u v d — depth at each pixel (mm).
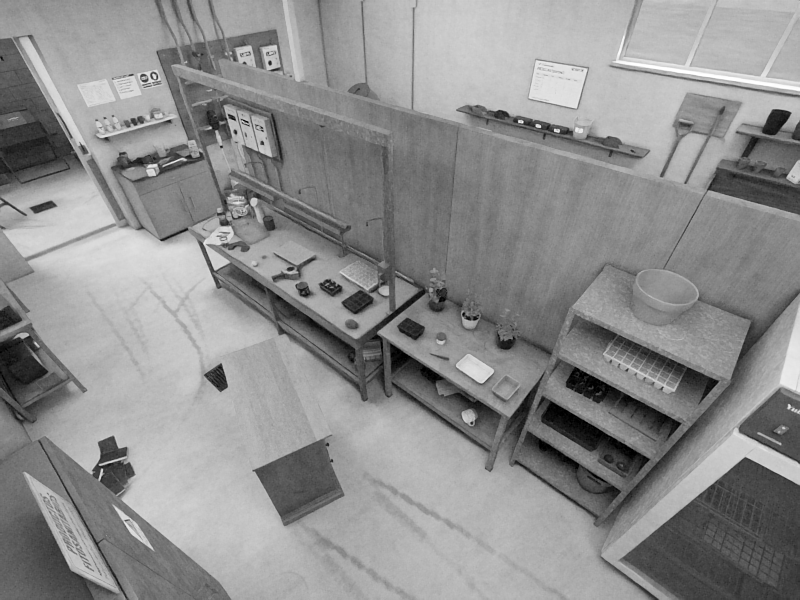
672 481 1900
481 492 2933
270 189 3373
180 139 5407
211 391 3590
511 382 2625
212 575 2573
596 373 2067
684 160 4063
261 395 2513
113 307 4393
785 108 3409
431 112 5704
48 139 7048
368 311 3163
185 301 4453
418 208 2928
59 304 4436
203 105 5411
